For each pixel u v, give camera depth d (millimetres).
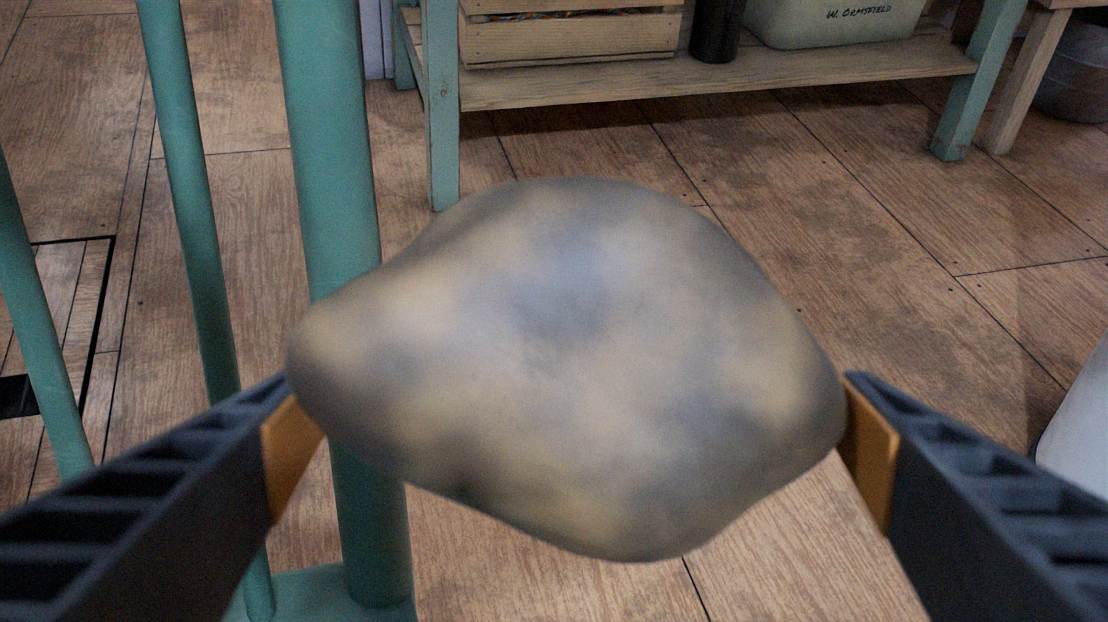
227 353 367
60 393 356
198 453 114
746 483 123
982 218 1616
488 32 1457
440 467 119
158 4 297
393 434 116
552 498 118
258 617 439
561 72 1516
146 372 1199
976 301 1423
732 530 1050
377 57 1887
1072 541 91
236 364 375
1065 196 1692
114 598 82
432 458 118
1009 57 2199
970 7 2205
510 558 1004
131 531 88
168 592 93
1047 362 1317
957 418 1216
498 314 112
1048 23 1629
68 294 1316
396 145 1705
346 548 434
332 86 311
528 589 974
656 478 117
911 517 112
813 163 1739
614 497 117
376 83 1903
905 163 1759
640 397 116
